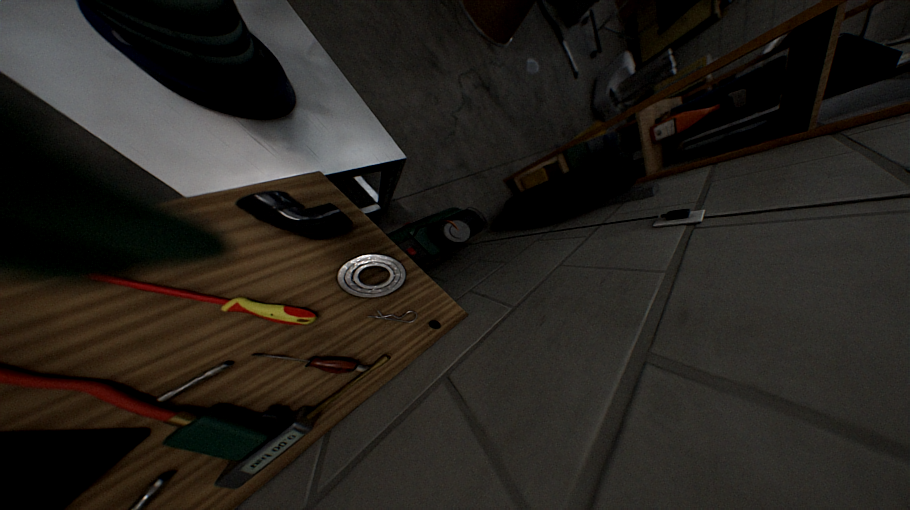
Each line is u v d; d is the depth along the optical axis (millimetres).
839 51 497
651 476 138
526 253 691
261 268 249
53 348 175
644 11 2735
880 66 486
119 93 241
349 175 414
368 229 320
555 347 273
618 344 238
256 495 254
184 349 217
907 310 162
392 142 432
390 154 431
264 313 236
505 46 1464
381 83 983
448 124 1217
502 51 1453
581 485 148
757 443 133
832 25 456
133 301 197
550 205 751
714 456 135
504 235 1149
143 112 251
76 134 539
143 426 204
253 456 228
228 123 293
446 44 1182
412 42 1063
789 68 892
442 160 1205
